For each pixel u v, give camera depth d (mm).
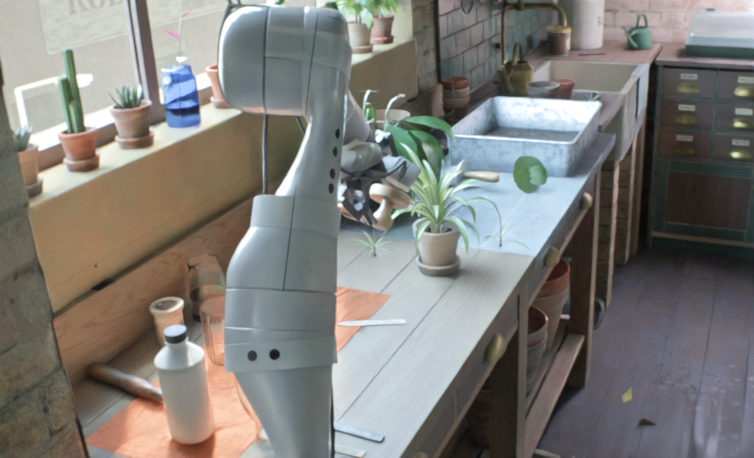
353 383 1265
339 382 1270
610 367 2853
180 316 1401
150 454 1121
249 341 615
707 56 3399
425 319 1444
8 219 908
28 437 965
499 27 3192
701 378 2761
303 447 610
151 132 1497
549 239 1769
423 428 1164
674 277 3477
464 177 2071
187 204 1548
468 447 2157
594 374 2818
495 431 1900
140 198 1423
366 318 1459
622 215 3530
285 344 611
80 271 1309
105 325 1352
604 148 2331
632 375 2795
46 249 1236
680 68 3413
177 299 1416
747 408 2560
